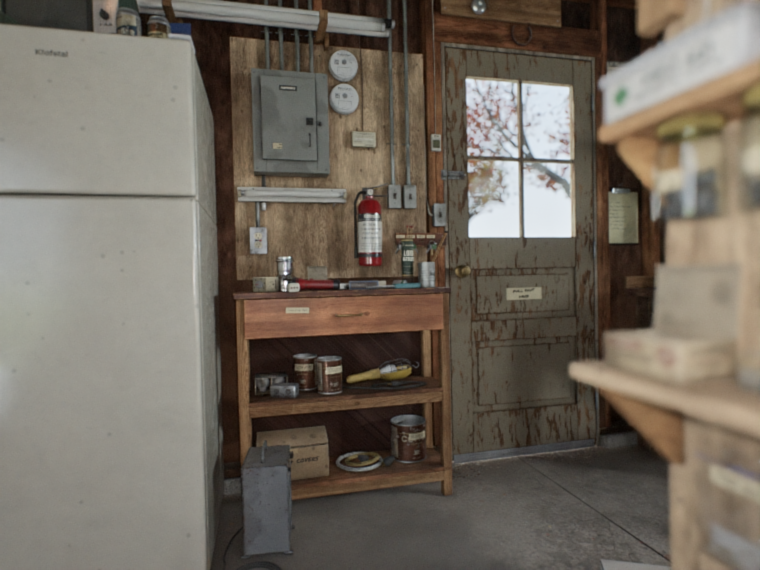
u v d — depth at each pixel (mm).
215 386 1826
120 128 1345
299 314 1883
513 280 2475
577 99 2539
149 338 1372
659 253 2676
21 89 1287
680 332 704
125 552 1366
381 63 2263
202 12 1965
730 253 626
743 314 611
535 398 2516
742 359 513
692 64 546
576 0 2606
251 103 2126
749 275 602
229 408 2228
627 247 2730
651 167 681
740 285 571
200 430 1410
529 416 2502
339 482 1943
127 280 1356
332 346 2201
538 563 1561
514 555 1609
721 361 563
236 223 2119
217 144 2197
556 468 2322
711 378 559
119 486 1359
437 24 2346
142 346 1368
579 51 2536
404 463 2099
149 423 1375
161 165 1372
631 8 2697
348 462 2070
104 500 1351
